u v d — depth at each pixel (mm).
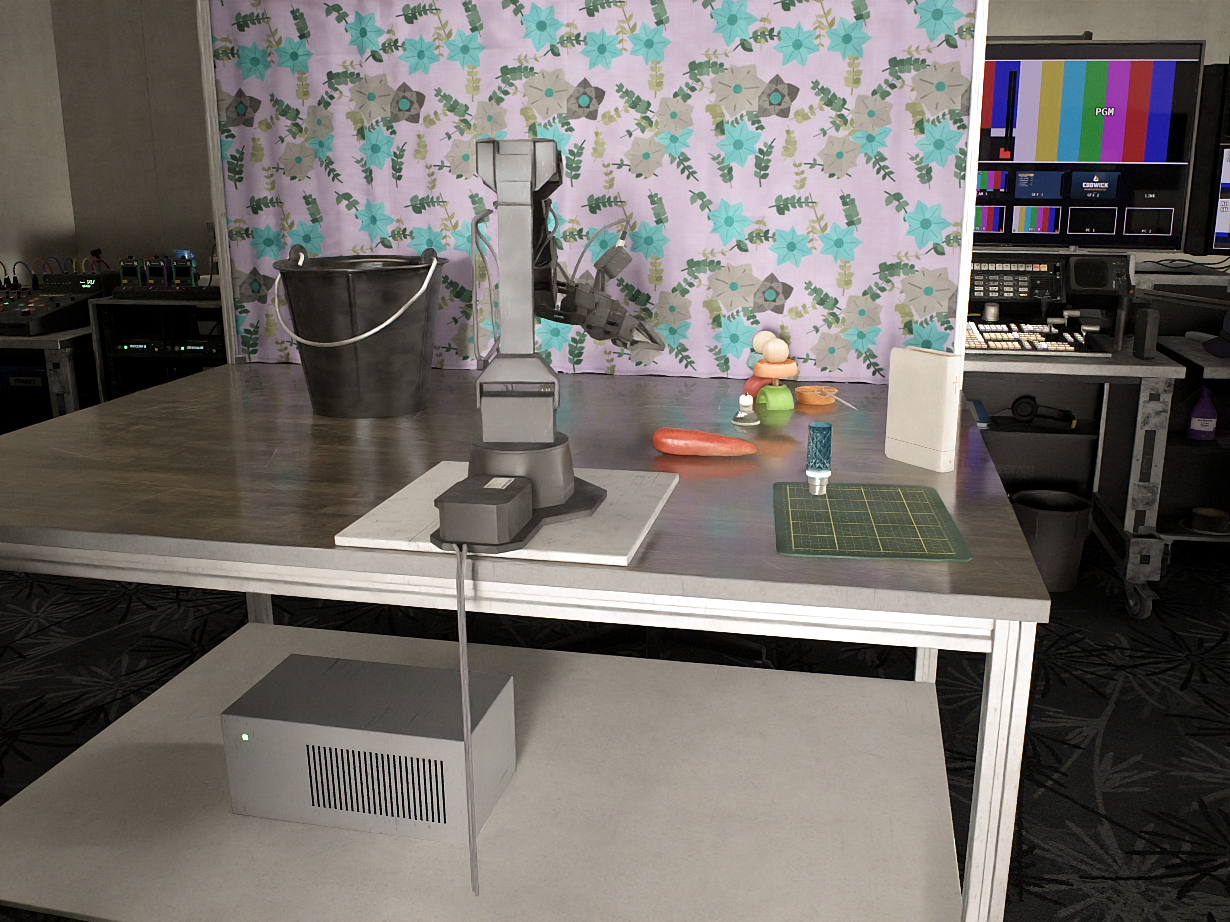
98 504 1447
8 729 2588
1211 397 3590
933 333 2183
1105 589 3437
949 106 2075
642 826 1808
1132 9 5150
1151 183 3886
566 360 2363
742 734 2103
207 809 1853
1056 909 1943
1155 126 3835
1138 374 3041
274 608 3322
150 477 1575
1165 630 3125
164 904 1607
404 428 1866
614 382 2258
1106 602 3334
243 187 2431
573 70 2210
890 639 1169
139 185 6302
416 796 1750
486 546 1218
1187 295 3481
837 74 2110
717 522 1364
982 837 1205
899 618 1161
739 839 1770
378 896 1631
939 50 2050
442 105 2278
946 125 2083
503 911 1598
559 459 1358
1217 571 3581
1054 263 3651
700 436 1663
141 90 6152
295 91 2350
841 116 2127
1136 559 3143
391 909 1601
